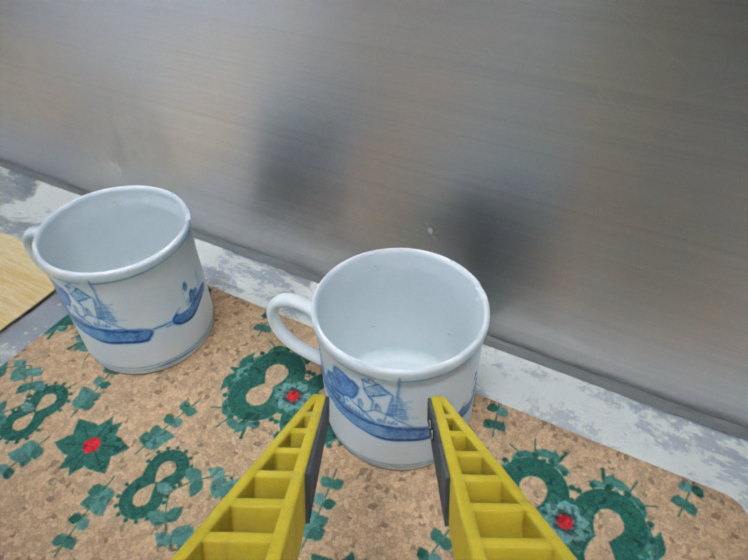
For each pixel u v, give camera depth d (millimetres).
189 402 261
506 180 228
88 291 235
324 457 239
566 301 249
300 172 281
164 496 228
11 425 255
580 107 196
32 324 305
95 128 343
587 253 230
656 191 201
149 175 345
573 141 205
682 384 245
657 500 221
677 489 224
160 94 297
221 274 330
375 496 226
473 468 138
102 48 298
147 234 291
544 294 253
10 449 246
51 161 392
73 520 222
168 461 239
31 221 374
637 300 231
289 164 282
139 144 332
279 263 330
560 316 256
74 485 233
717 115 178
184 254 253
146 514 223
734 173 185
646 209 207
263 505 115
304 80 247
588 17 179
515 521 114
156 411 258
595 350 258
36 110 363
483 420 250
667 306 226
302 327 293
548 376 270
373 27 216
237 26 247
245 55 254
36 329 302
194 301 269
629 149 197
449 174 239
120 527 219
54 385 270
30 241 276
